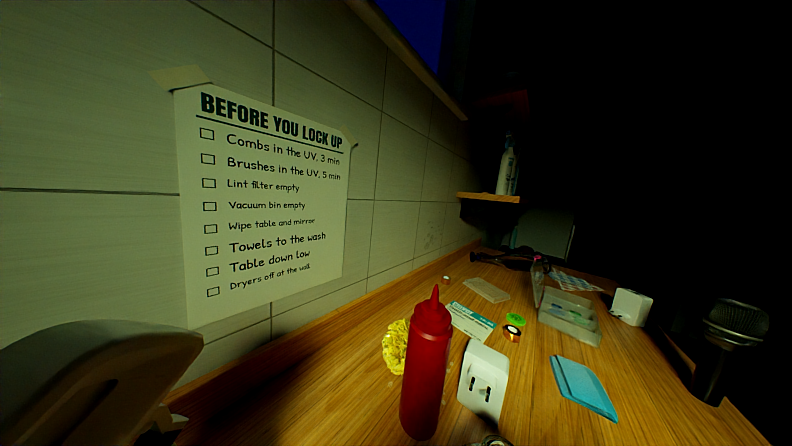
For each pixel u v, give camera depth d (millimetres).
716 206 1675
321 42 271
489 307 524
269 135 240
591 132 2152
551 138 2385
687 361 396
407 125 454
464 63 651
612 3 1220
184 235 197
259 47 219
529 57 1479
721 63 1601
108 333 104
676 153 3246
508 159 718
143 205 175
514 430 247
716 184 1706
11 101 126
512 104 702
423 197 572
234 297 240
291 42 243
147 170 173
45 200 140
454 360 344
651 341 447
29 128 132
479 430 244
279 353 283
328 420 239
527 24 1237
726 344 292
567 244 1624
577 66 1792
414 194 530
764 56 1496
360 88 334
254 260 251
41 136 135
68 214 148
